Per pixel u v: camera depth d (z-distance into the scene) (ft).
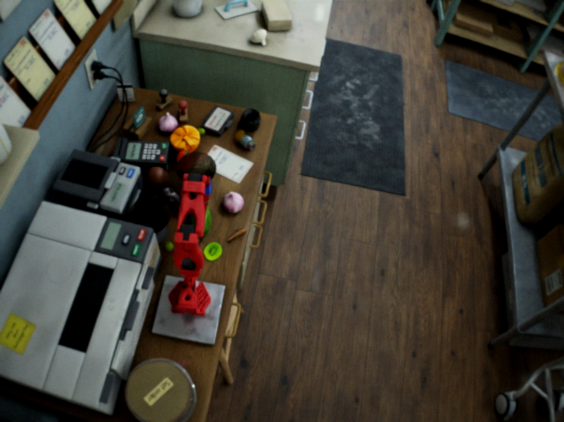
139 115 4.507
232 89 5.615
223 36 5.121
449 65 10.211
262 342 6.171
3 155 2.204
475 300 6.999
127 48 5.021
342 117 8.677
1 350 2.758
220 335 3.684
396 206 7.760
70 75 3.352
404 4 11.426
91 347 2.911
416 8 11.421
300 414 5.704
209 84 5.598
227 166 4.602
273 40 5.204
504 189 7.191
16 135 2.335
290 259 6.926
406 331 6.559
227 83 5.541
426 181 8.168
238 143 4.792
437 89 9.652
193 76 5.518
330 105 8.810
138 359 3.459
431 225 7.659
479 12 10.579
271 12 5.245
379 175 8.046
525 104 9.963
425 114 9.137
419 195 7.968
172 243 4.064
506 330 6.778
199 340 3.589
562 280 5.742
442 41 10.749
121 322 3.049
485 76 10.251
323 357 6.180
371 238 7.341
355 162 8.126
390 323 6.595
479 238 7.669
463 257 7.408
